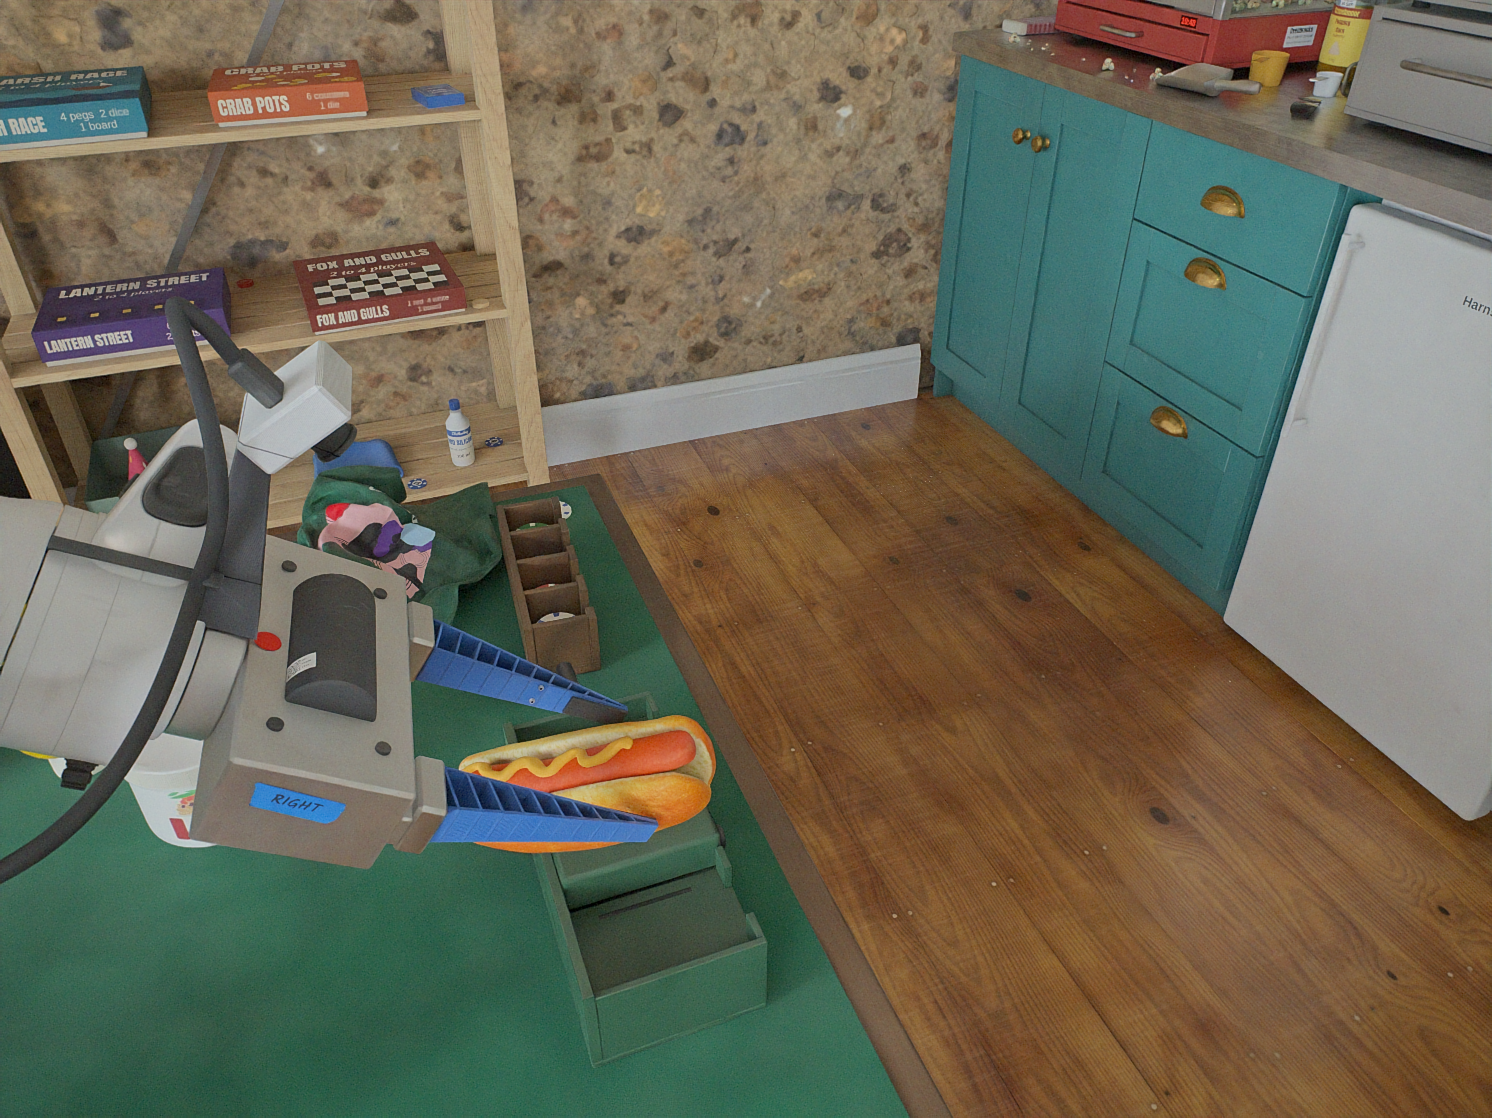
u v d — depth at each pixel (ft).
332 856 1.339
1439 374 5.170
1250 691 6.578
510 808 1.483
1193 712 6.429
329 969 2.279
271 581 1.474
